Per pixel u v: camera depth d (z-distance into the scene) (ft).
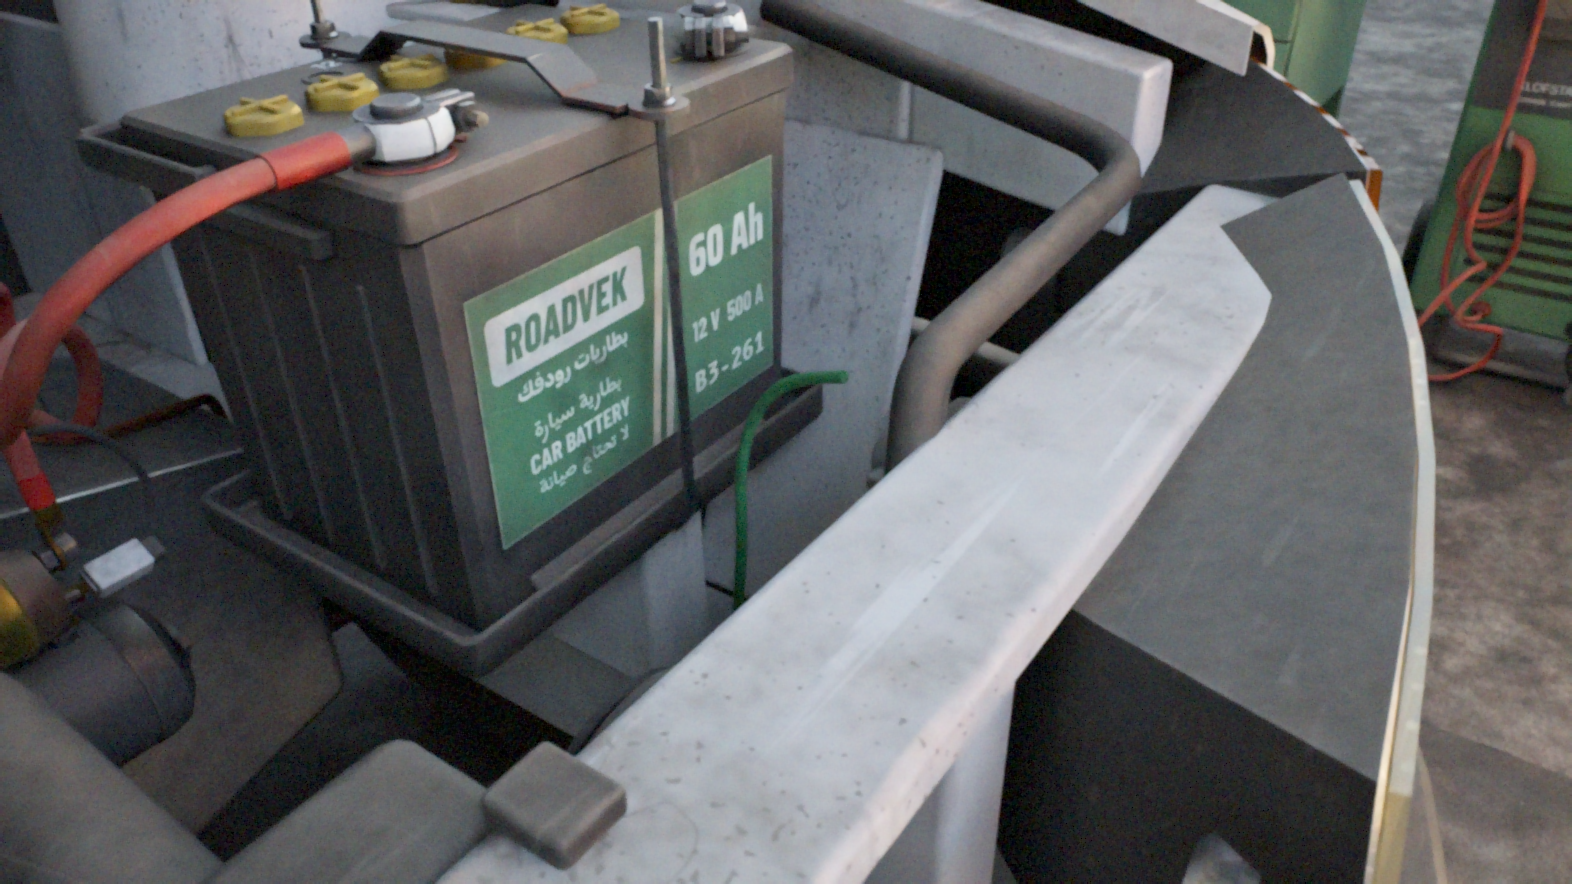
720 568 2.414
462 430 1.489
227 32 2.322
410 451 1.544
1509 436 5.424
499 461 1.560
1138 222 1.887
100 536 2.183
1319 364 1.288
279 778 3.870
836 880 0.768
